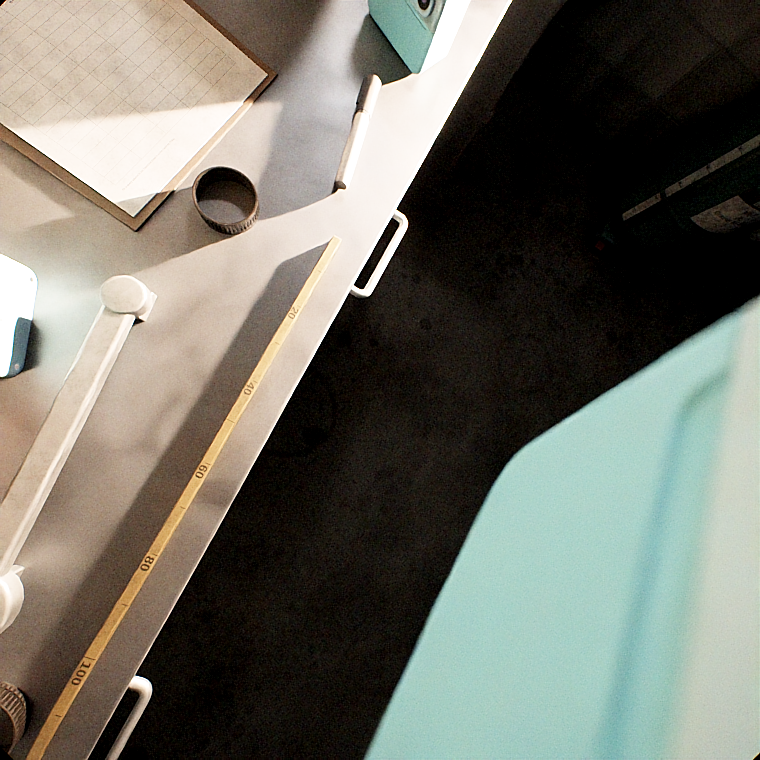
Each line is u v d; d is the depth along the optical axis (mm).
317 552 1204
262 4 377
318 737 1162
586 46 1381
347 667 1200
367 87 382
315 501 1215
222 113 353
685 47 1263
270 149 367
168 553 317
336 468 1241
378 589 1245
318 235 373
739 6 1110
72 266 316
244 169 359
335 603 1206
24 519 273
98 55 330
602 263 1603
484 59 721
